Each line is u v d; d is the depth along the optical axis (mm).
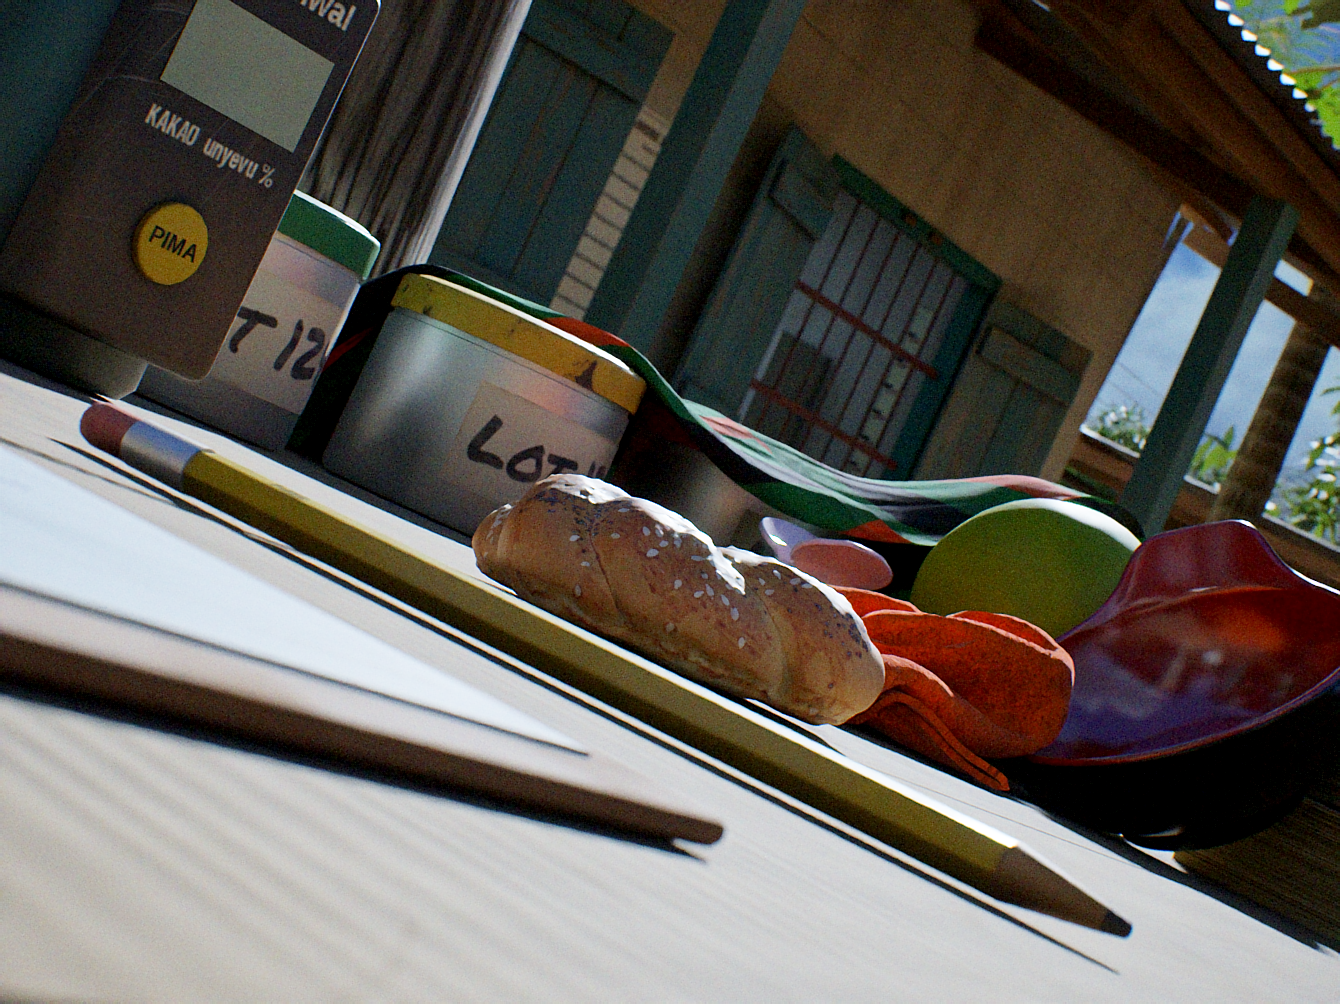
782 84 6798
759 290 6847
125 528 215
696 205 4317
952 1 7271
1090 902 283
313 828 135
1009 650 731
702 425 915
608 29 6055
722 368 6824
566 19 5952
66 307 581
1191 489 14894
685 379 6622
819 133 6987
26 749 121
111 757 129
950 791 561
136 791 123
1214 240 8829
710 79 4326
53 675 136
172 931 97
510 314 874
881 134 7207
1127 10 5012
